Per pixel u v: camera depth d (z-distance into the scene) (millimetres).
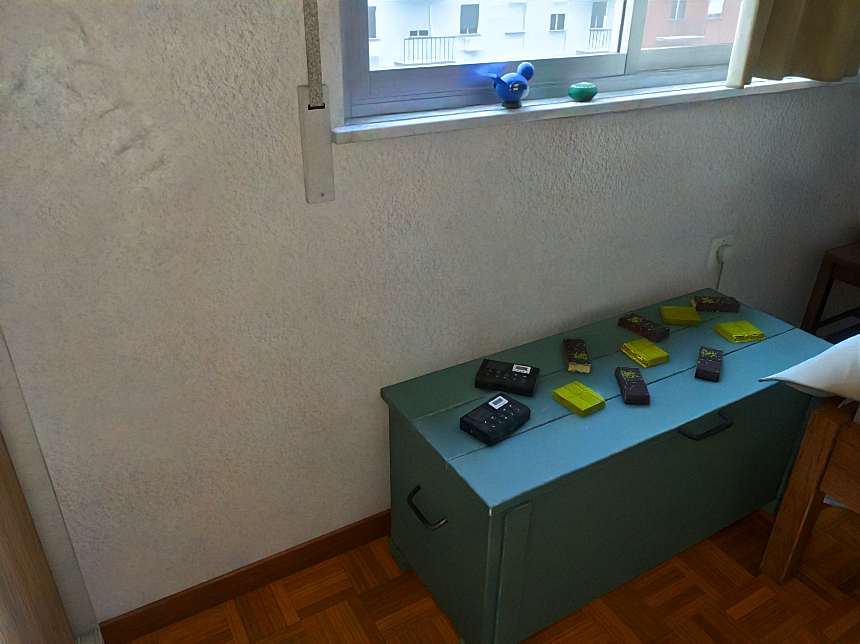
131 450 1174
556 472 1114
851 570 1509
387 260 1279
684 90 1478
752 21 1283
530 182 1377
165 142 995
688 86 1521
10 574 805
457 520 1185
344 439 1410
